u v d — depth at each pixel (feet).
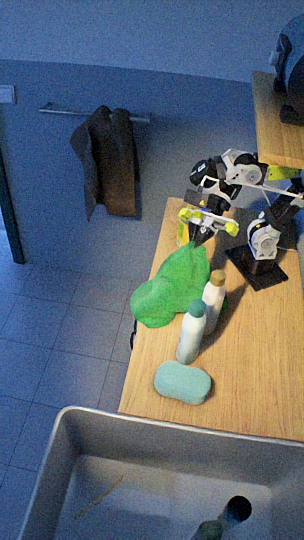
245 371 3.182
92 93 5.181
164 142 5.528
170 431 2.818
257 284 3.821
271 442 2.706
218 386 3.079
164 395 2.955
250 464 3.060
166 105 5.134
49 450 2.603
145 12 4.350
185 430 2.763
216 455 3.023
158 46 4.606
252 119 5.052
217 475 3.373
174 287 3.354
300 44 2.453
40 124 5.640
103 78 5.009
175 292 3.485
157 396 3.001
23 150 6.007
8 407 5.732
